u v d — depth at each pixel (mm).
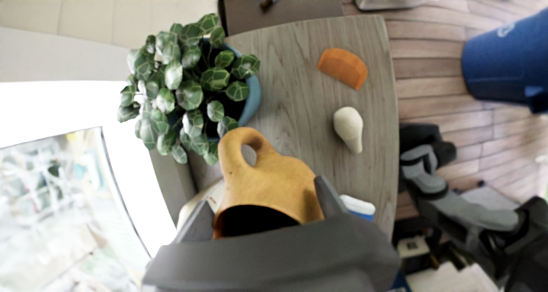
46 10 92
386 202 404
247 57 206
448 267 1254
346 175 404
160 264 58
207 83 189
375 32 332
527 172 978
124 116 160
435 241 1132
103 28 208
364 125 376
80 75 177
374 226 70
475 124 1049
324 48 355
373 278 53
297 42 360
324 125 388
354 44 345
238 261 58
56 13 109
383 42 334
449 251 1194
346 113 328
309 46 358
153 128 168
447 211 472
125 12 253
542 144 869
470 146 1091
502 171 1057
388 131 371
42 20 91
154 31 351
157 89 165
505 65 554
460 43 945
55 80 134
